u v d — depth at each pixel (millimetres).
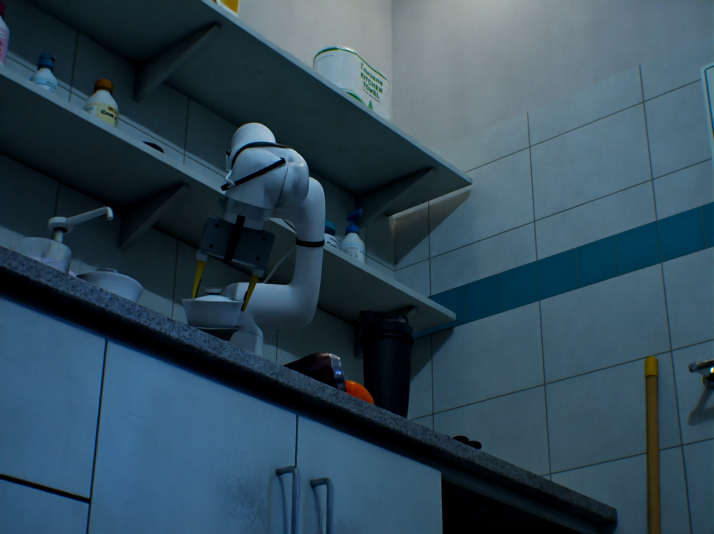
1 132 2218
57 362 1549
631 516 2499
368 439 2020
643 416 2558
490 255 2967
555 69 3050
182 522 1636
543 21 3131
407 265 3129
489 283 2939
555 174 2924
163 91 2665
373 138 2865
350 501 1913
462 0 3347
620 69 2921
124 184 2378
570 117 2955
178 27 2501
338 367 1986
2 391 1474
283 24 3094
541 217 2907
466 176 3036
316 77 2657
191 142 2689
